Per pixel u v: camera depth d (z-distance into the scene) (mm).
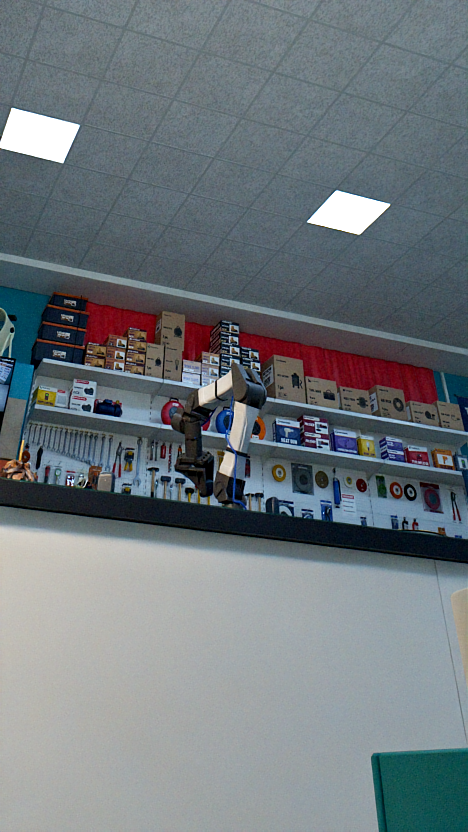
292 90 5624
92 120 5925
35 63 5475
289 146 6107
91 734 1467
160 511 1766
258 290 7848
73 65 5481
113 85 5627
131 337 7452
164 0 5015
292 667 1671
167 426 6940
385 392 8078
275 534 1826
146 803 1428
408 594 1872
